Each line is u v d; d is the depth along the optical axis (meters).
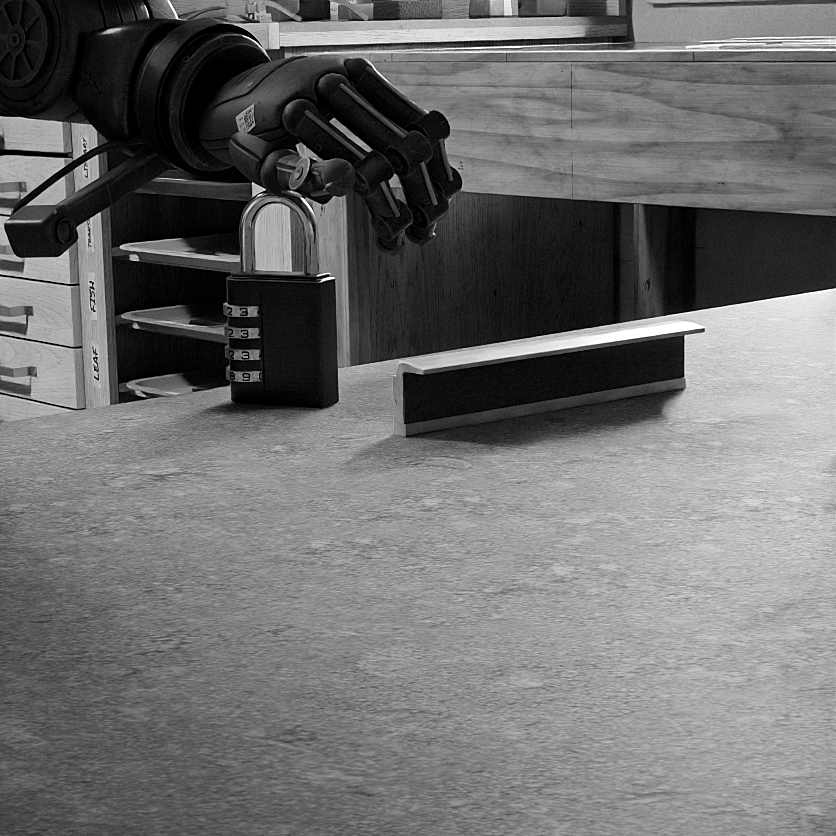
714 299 3.262
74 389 3.381
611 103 2.398
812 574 0.592
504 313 3.232
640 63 2.358
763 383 0.901
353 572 0.605
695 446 0.772
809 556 0.612
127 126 0.909
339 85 0.826
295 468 0.749
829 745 0.454
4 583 0.601
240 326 0.871
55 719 0.482
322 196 0.809
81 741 0.466
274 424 0.832
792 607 0.560
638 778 0.436
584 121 2.434
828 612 0.554
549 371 0.843
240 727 0.473
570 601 0.570
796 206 2.222
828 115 2.175
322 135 0.817
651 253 3.238
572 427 0.813
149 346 3.460
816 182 2.199
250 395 0.876
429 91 2.623
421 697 0.492
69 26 0.918
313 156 2.811
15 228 0.899
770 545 0.626
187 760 0.453
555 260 3.291
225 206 3.527
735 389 0.888
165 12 0.961
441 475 0.732
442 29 3.053
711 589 0.579
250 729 0.472
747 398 0.866
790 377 0.914
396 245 0.834
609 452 0.765
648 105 2.357
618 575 0.596
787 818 0.413
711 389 0.889
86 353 3.373
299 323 0.860
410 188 0.824
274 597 0.580
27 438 0.814
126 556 0.629
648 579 0.591
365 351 2.838
